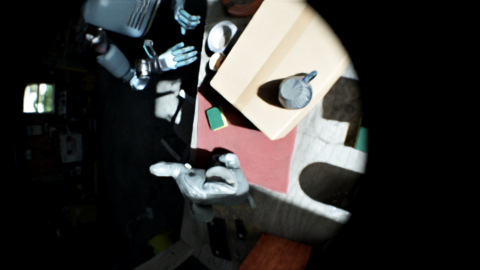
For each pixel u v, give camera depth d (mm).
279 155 447
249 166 513
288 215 434
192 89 1976
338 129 345
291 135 422
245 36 353
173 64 497
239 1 493
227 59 390
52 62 3978
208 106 611
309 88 248
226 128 563
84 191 4906
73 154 4418
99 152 4666
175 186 2303
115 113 3650
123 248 3994
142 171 2929
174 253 671
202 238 672
